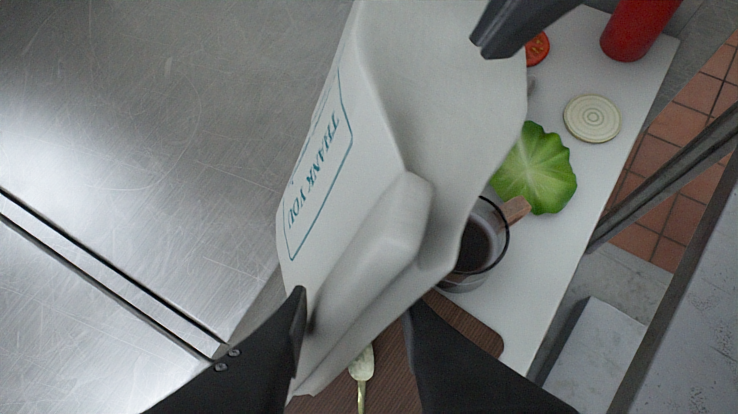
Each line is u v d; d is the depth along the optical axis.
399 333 0.484
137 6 0.479
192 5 0.479
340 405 0.463
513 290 0.492
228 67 0.455
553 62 0.592
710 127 0.698
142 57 0.459
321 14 0.474
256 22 0.472
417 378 0.145
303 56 0.458
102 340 0.373
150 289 0.386
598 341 1.065
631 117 0.554
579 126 0.550
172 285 0.387
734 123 0.637
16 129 0.434
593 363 1.049
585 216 0.515
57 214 0.407
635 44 0.550
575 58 0.591
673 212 1.410
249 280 0.388
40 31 0.470
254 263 0.392
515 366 0.465
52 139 0.431
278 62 0.456
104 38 0.467
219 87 0.448
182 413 0.112
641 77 0.573
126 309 0.381
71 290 0.386
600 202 0.519
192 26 0.471
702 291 0.452
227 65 0.455
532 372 1.146
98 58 0.459
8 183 0.417
